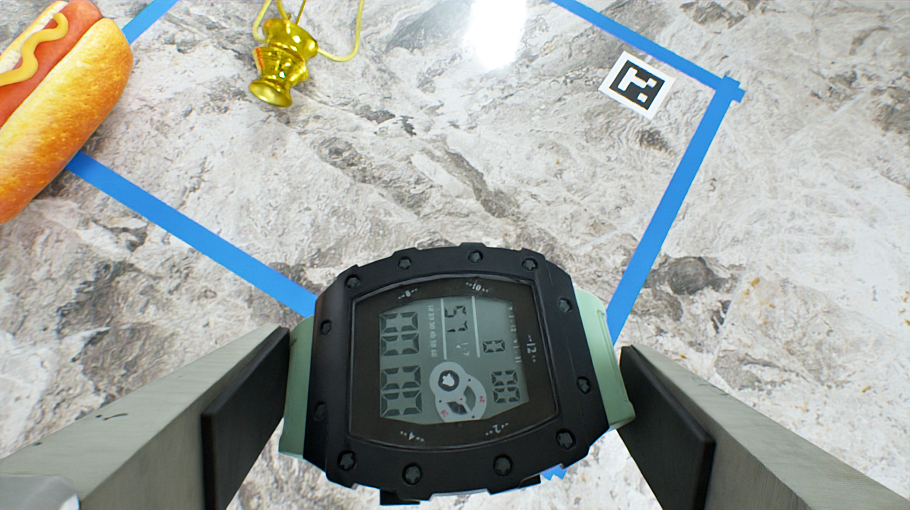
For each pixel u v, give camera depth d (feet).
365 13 1.180
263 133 1.043
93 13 0.937
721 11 1.287
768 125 1.171
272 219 0.978
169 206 0.967
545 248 1.009
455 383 0.261
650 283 1.003
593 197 1.061
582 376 0.259
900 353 0.999
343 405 0.252
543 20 1.223
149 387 0.222
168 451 0.194
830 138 1.174
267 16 1.151
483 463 0.232
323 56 1.126
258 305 0.916
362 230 0.987
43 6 1.103
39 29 0.918
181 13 1.131
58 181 0.966
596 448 0.882
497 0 1.233
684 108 1.167
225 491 0.234
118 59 0.965
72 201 0.954
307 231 0.976
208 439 0.220
